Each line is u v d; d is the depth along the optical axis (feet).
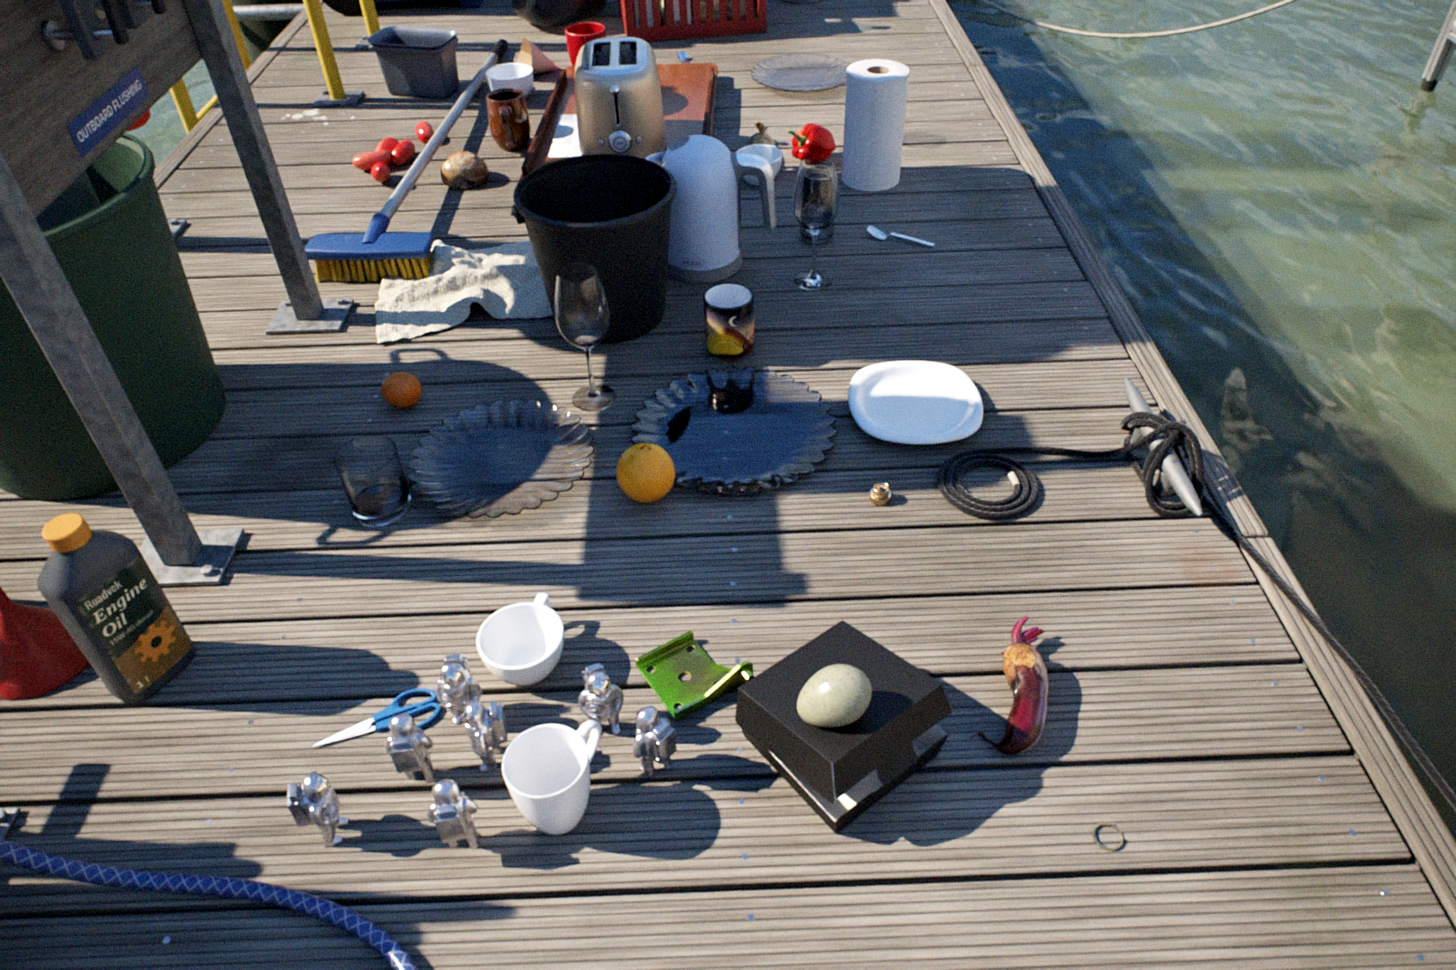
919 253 6.420
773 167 7.027
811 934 3.185
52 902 3.321
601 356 5.612
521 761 3.410
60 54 3.853
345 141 7.932
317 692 3.932
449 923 3.238
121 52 4.253
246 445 5.095
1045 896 3.259
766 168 5.887
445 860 3.400
